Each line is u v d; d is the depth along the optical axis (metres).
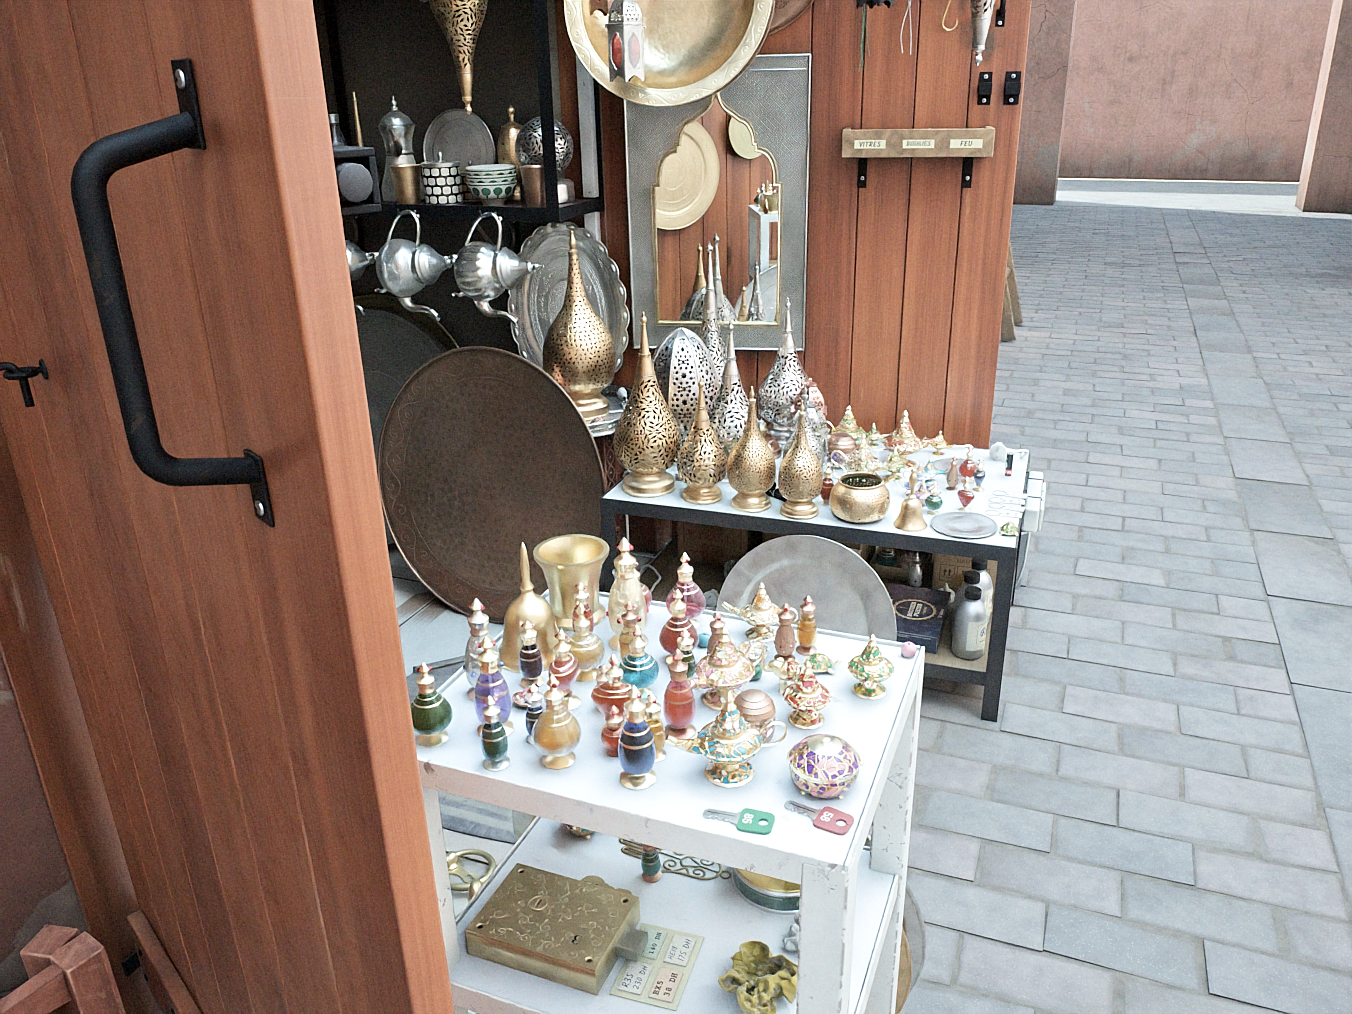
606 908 0.909
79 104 0.499
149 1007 1.253
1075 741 1.879
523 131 2.234
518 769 0.767
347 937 0.545
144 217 0.469
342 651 0.428
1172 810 1.697
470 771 0.762
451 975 0.878
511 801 0.755
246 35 0.336
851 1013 0.833
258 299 0.391
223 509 0.500
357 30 2.440
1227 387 3.922
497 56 2.334
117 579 0.748
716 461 1.985
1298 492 2.953
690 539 2.358
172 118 0.385
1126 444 3.357
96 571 0.803
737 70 1.953
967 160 2.172
